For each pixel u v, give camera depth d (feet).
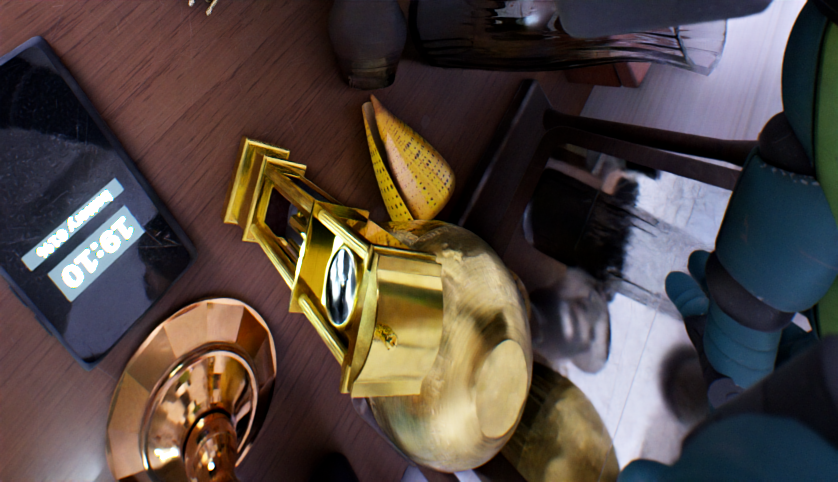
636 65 1.357
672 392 0.769
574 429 0.811
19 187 0.727
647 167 1.060
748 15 0.179
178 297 0.874
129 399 0.796
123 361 0.819
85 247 0.770
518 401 0.682
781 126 0.409
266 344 0.939
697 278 0.665
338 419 1.045
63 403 0.769
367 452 1.082
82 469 0.778
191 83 0.908
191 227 0.894
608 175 1.103
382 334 0.429
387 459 1.111
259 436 0.945
